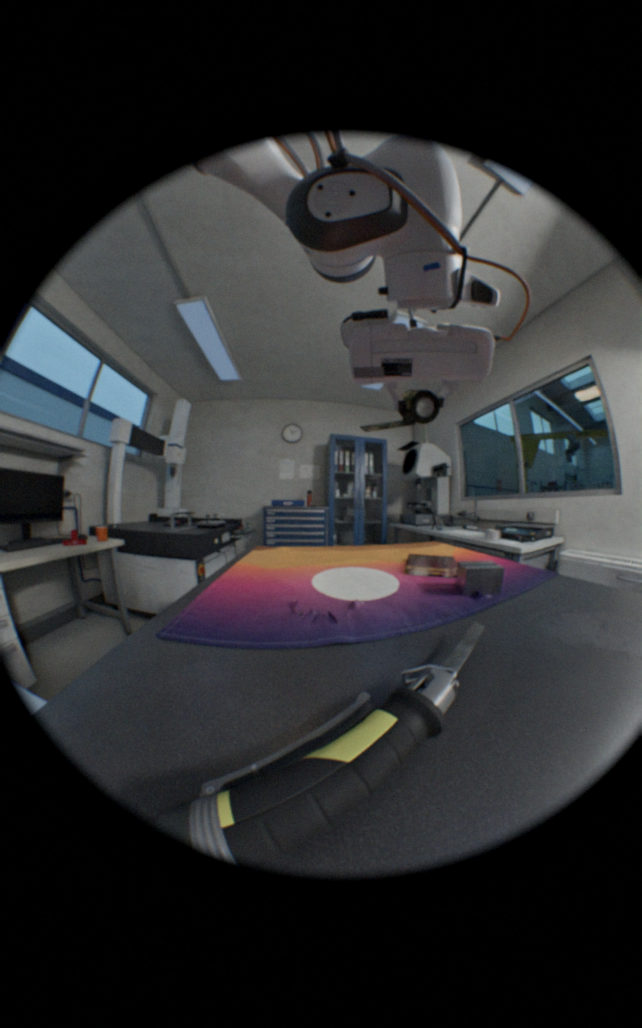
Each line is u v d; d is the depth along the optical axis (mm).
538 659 85
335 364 1906
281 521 2062
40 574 411
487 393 1521
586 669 54
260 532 2572
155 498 1865
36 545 316
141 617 1009
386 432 2959
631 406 368
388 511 2953
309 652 131
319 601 224
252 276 776
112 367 919
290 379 2165
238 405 2495
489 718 57
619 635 59
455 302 121
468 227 362
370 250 103
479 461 3383
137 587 973
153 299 668
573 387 3193
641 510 385
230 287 821
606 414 542
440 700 62
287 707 78
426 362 191
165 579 1036
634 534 420
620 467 502
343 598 234
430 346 177
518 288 624
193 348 1341
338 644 144
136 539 964
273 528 2043
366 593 250
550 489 4102
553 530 932
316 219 64
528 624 130
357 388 2401
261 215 370
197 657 102
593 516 687
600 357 456
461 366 190
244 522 2527
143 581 990
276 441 2620
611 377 435
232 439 2487
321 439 2751
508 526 1256
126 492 1374
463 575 228
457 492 2097
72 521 739
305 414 2703
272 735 58
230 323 1167
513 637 119
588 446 4922
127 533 945
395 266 108
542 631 113
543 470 4021
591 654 62
